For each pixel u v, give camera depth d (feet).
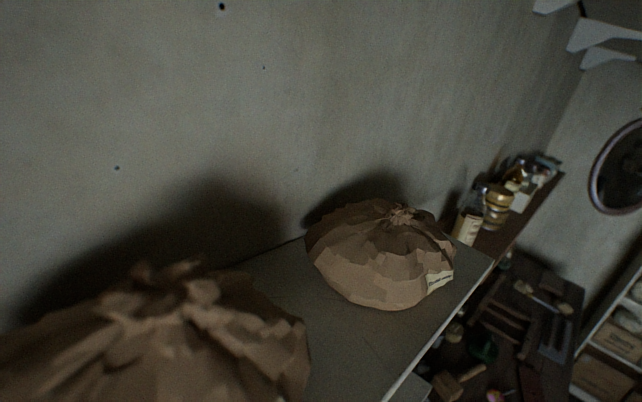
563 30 3.814
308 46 1.068
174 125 0.846
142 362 0.536
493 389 4.355
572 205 8.102
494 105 2.973
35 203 0.692
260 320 0.695
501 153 4.103
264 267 1.260
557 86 5.185
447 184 2.905
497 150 3.857
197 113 0.879
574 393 8.676
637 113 6.945
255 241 1.277
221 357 0.606
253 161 1.098
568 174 7.931
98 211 0.794
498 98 2.975
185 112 0.853
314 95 1.183
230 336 0.638
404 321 1.224
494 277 6.731
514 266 7.408
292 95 1.105
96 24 0.645
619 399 8.173
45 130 0.654
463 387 4.287
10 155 0.630
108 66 0.688
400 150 1.904
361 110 1.443
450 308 1.361
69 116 0.674
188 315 0.602
